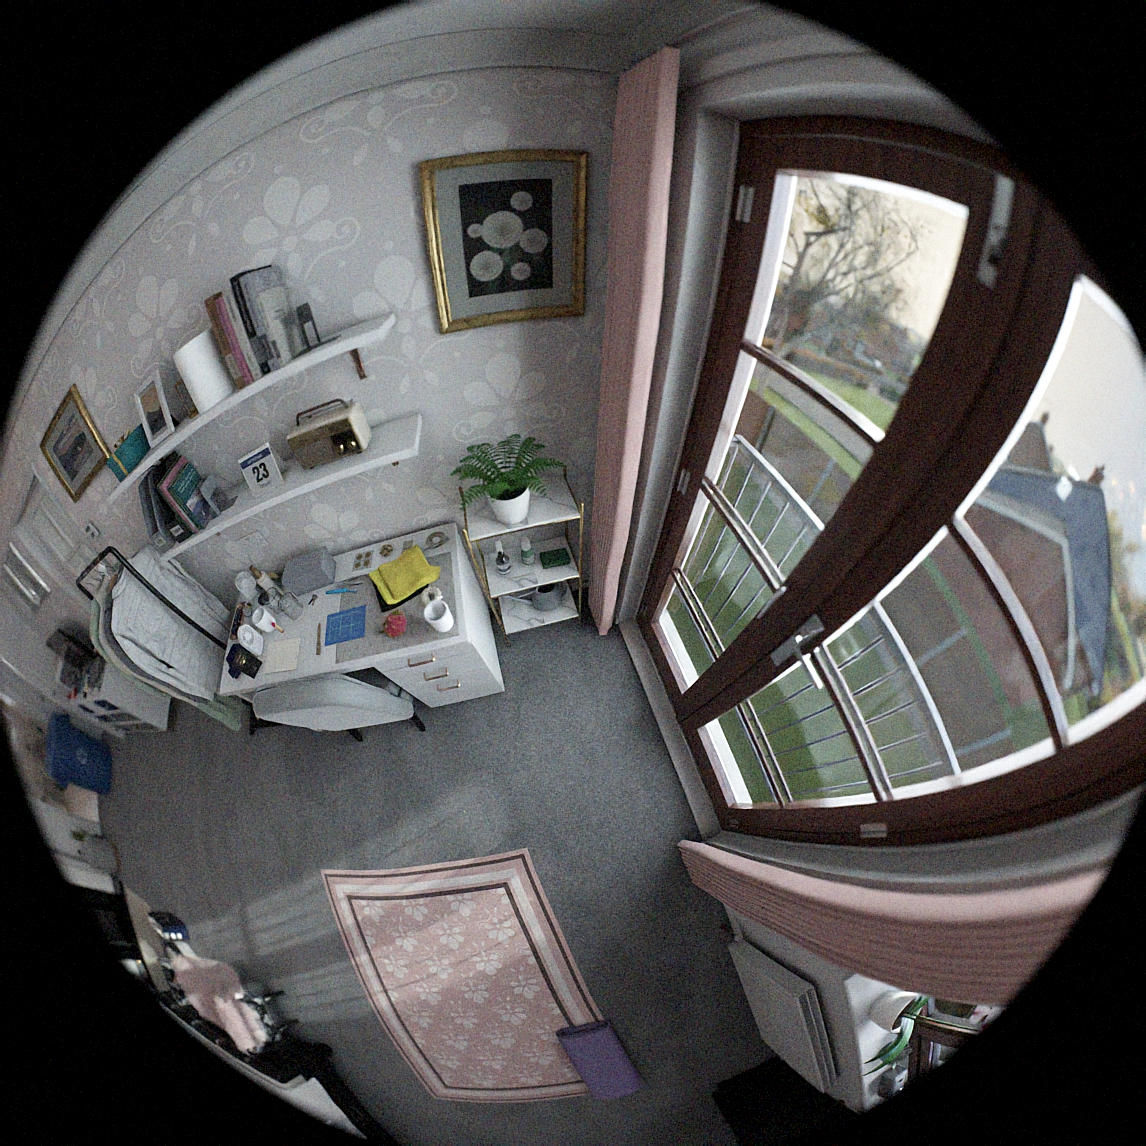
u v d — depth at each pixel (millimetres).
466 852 1188
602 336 908
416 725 1478
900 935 150
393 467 1045
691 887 1103
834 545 541
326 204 313
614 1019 657
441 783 1374
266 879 830
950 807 266
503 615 1744
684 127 257
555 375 981
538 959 880
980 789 215
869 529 442
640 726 1581
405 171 333
